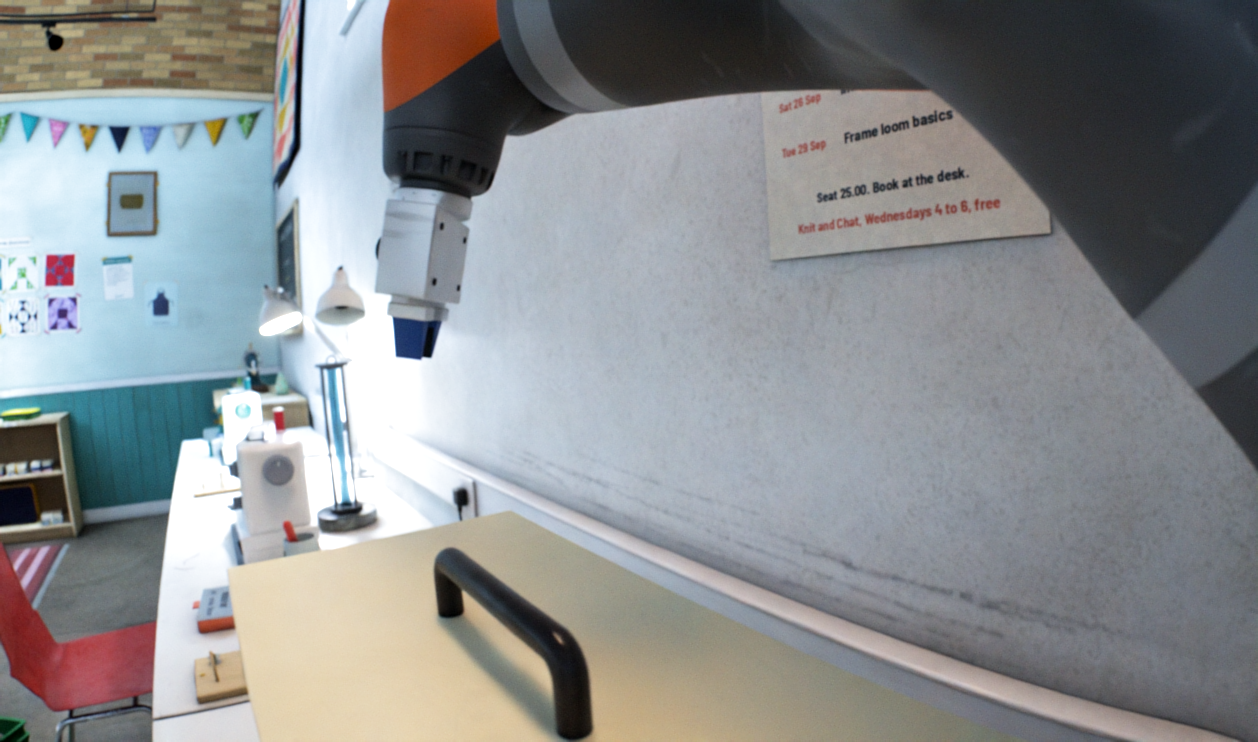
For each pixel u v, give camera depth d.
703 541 0.805
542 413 1.132
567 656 0.239
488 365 1.310
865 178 0.575
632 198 0.874
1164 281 0.161
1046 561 0.460
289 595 0.374
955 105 0.194
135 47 3.623
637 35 0.323
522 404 1.194
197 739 0.640
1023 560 0.476
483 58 0.471
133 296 3.772
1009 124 0.177
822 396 0.640
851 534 0.620
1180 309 0.160
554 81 0.373
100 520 3.616
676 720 0.248
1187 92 0.130
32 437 3.318
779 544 0.700
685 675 0.282
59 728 0.973
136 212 3.747
